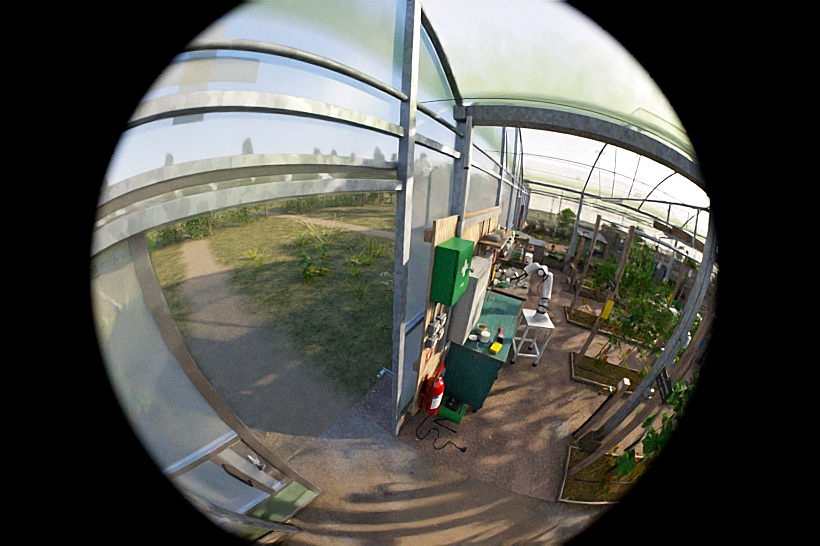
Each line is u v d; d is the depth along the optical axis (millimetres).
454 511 973
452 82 901
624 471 492
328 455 1417
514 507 901
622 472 498
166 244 6994
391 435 1687
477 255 1805
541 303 2283
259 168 439
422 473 1330
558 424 1598
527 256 4445
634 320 1572
